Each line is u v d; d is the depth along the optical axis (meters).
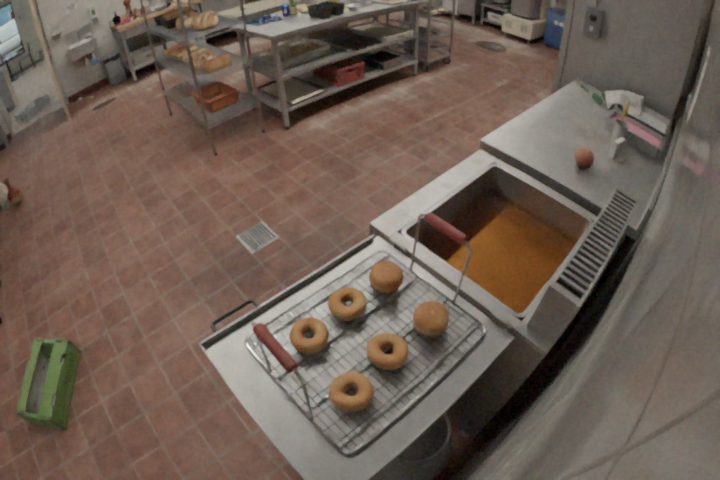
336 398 0.701
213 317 1.953
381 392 0.753
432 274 1.003
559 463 0.223
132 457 1.377
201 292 2.072
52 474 1.224
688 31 1.183
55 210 2.699
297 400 0.739
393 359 0.763
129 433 1.463
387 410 0.719
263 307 0.900
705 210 0.247
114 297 2.048
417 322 0.816
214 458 1.416
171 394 1.631
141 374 1.699
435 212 1.162
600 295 1.346
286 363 0.569
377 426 0.697
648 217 0.983
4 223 2.640
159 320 1.938
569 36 1.808
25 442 1.314
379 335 0.805
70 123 3.977
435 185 1.222
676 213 0.430
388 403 0.734
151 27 2.932
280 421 0.703
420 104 3.491
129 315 1.958
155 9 4.367
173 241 2.364
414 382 0.768
